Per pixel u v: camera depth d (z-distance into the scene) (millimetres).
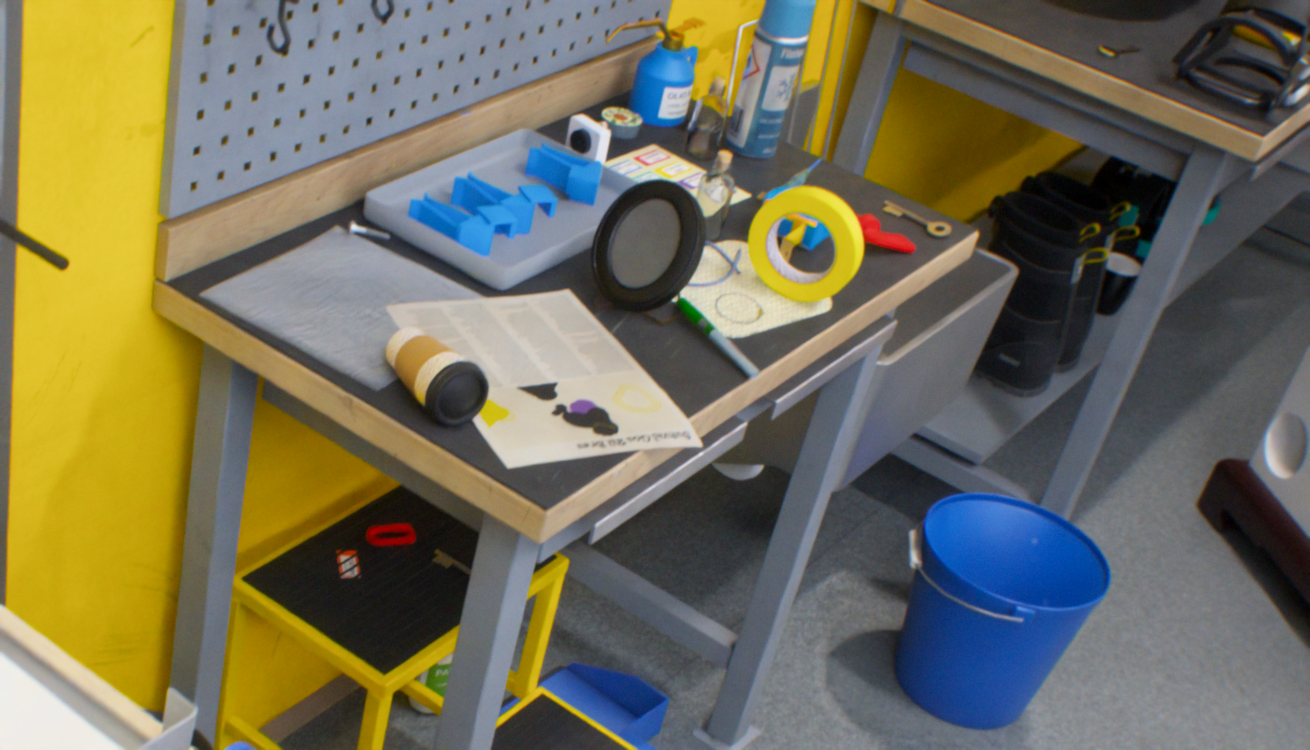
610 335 1934
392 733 2660
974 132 3682
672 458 1938
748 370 1909
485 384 1742
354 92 1983
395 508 2371
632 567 3062
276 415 2199
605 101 2414
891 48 2944
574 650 2870
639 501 1880
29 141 1664
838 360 2156
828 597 3079
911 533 2839
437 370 1726
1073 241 3155
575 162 2178
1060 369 3380
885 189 2332
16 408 1827
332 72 1962
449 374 1717
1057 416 3670
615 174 2184
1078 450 3006
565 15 2241
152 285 1899
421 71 2063
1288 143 2838
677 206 1945
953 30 2817
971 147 3713
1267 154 2787
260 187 1949
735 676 2681
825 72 2787
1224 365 3950
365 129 2032
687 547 3130
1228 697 3031
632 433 1794
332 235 2013
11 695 1322
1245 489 3347
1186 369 3910
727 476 3319
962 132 3626
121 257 1840
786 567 2548
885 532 3256
